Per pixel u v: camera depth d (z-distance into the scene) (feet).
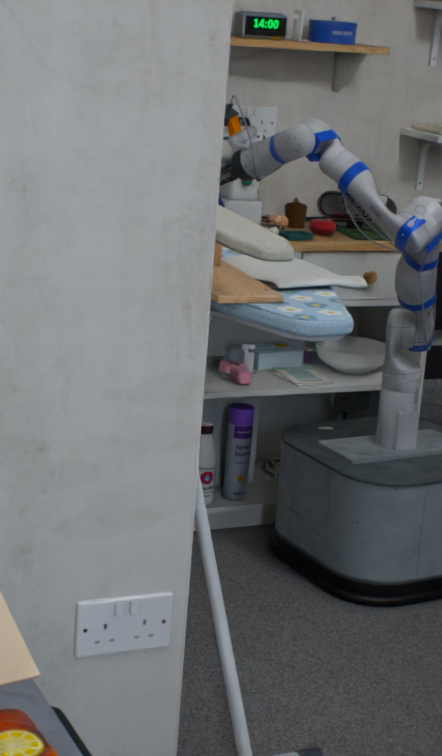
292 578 11.320
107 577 6.770
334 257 11.847
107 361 6.464
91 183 6.203
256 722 9.071
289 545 11.522
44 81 5.998
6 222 6.098
